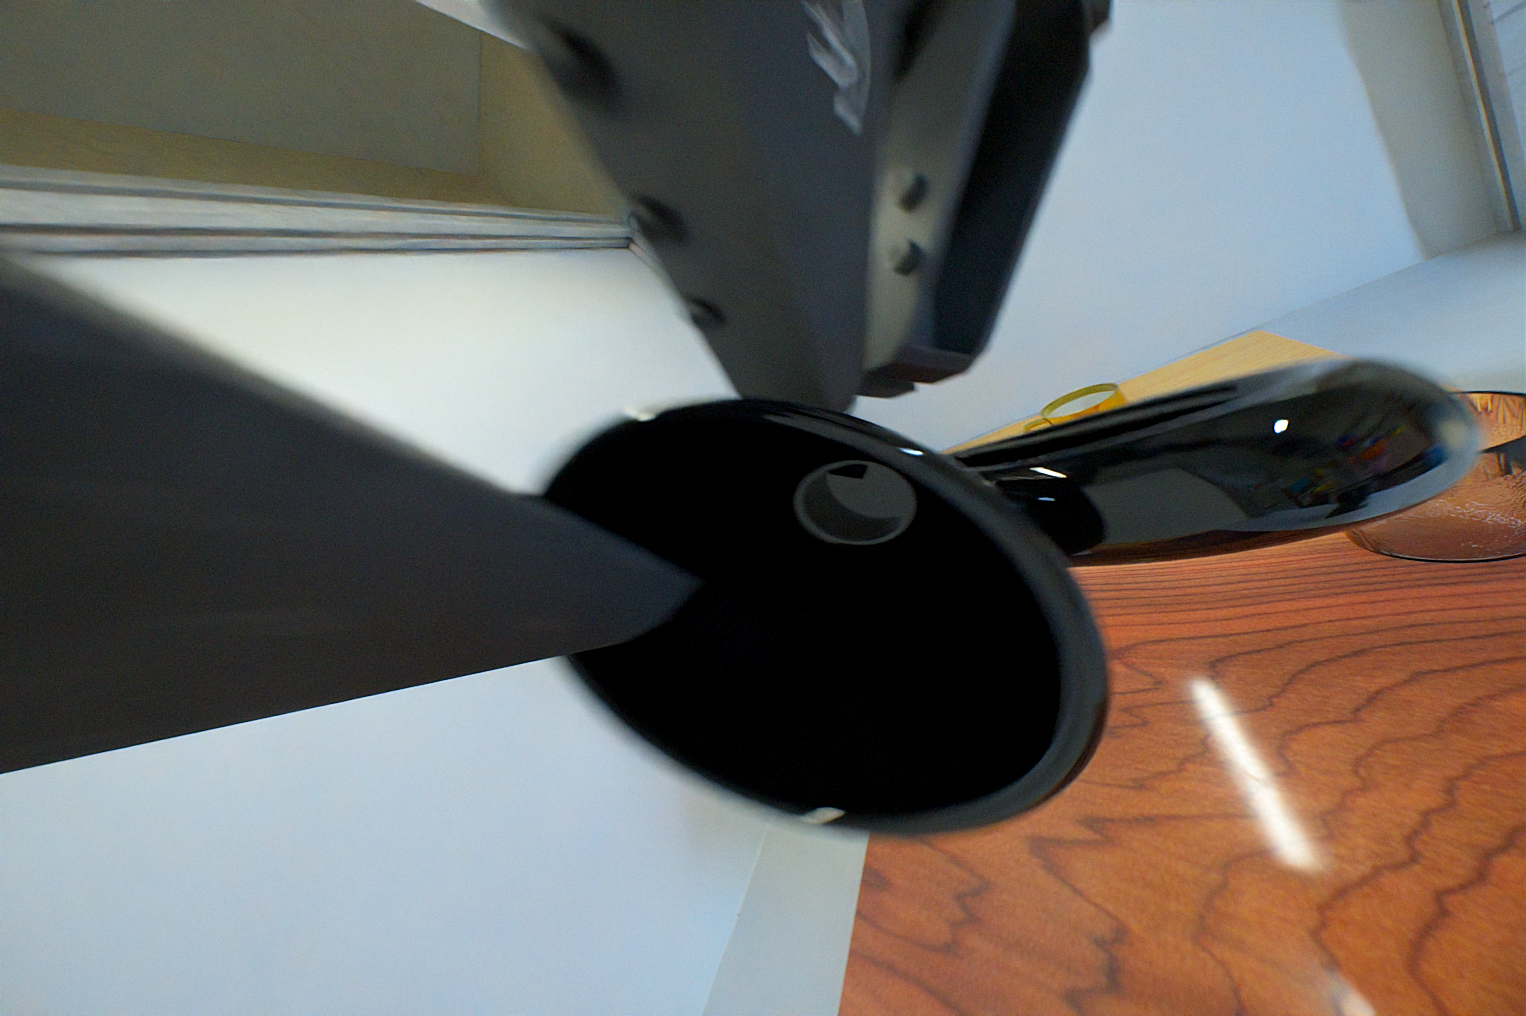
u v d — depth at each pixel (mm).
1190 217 430
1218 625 252
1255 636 236
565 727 289
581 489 58
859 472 138
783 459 121
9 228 232
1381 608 212
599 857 265
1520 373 263
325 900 195
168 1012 161
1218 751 206
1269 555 266
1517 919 131
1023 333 578
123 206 251
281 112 772
